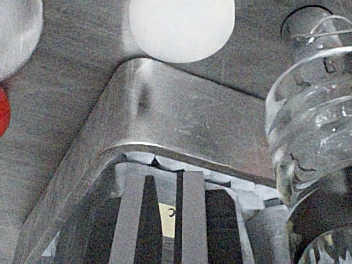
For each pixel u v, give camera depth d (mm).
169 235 377
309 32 312
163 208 392
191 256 95
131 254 98
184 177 120
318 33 298
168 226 383
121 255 98
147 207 111
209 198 118
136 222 107
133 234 103
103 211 118
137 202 113
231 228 108
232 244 103
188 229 103
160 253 126
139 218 108
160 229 130
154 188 126
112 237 110
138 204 112
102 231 112
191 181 118
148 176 123
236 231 106
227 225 109
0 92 369
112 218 115
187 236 101
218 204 116
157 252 120
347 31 279
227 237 105
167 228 381
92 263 103
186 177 120
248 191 481
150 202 116
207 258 96
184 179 119
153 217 119
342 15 322
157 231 124
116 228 106
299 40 332
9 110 378
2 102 367
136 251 99
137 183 120
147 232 107
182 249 98
